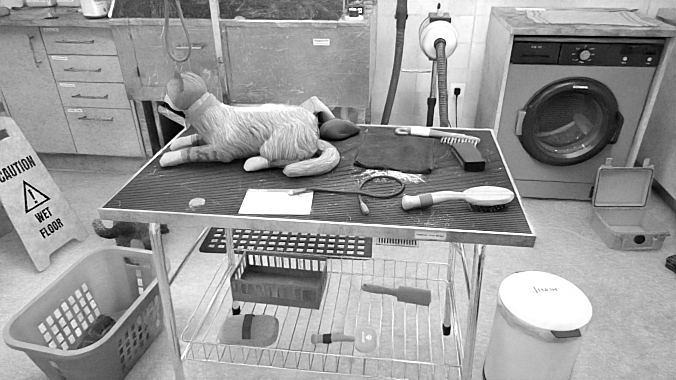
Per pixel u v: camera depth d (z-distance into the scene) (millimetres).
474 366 1612
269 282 1456
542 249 2185
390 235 954
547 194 2551
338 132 1312
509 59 2205
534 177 2510
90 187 2741
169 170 1172
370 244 2225
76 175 2875
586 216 2426
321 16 2765
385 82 2928
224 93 1446
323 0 2720
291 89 2336
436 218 972
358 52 2207
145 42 2310
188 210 1006
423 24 2441
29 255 2178
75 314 1680
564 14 2361
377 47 2831
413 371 1596
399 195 1054
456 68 2835
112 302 1830
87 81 2548
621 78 2213
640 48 2136
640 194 2311
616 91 2244
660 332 1738
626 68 2189
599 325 1770
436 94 2925
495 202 972
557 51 2186
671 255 2137
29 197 2051
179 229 2354
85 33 2419
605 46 2151
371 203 1025
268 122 1147
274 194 1061
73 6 2723
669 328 1754
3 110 2696
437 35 2265
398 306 1867
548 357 1325
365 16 2257
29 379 1581
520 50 2204
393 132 1375
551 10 2500
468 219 966
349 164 1194
